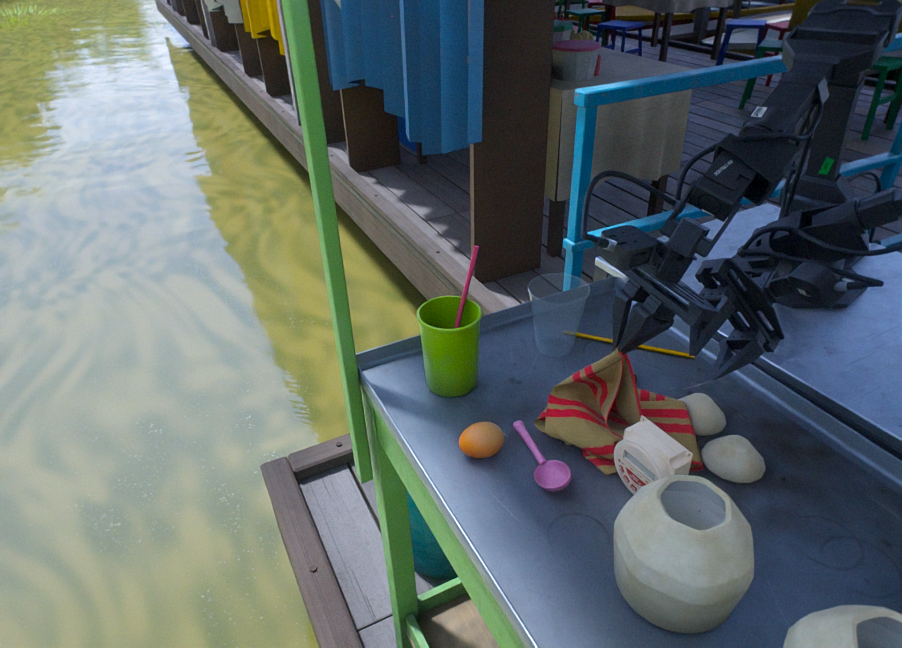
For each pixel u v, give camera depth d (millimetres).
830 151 928
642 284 730
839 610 504
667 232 689
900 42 2085
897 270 1093
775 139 693
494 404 877
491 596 652
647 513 578
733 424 829
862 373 862
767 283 778
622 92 1677
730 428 822
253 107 6069
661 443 697
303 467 1817
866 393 827
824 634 485
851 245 784
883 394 825
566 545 680
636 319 724
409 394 900
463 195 3619
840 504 715
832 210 791
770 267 794
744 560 554
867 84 5376
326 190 751
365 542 1650
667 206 3406
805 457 776
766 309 792
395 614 1269
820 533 683
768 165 675
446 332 821
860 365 877
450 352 843
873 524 691
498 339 1008
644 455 693
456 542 715
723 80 1818
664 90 1738
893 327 951
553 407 814
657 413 816
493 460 788
